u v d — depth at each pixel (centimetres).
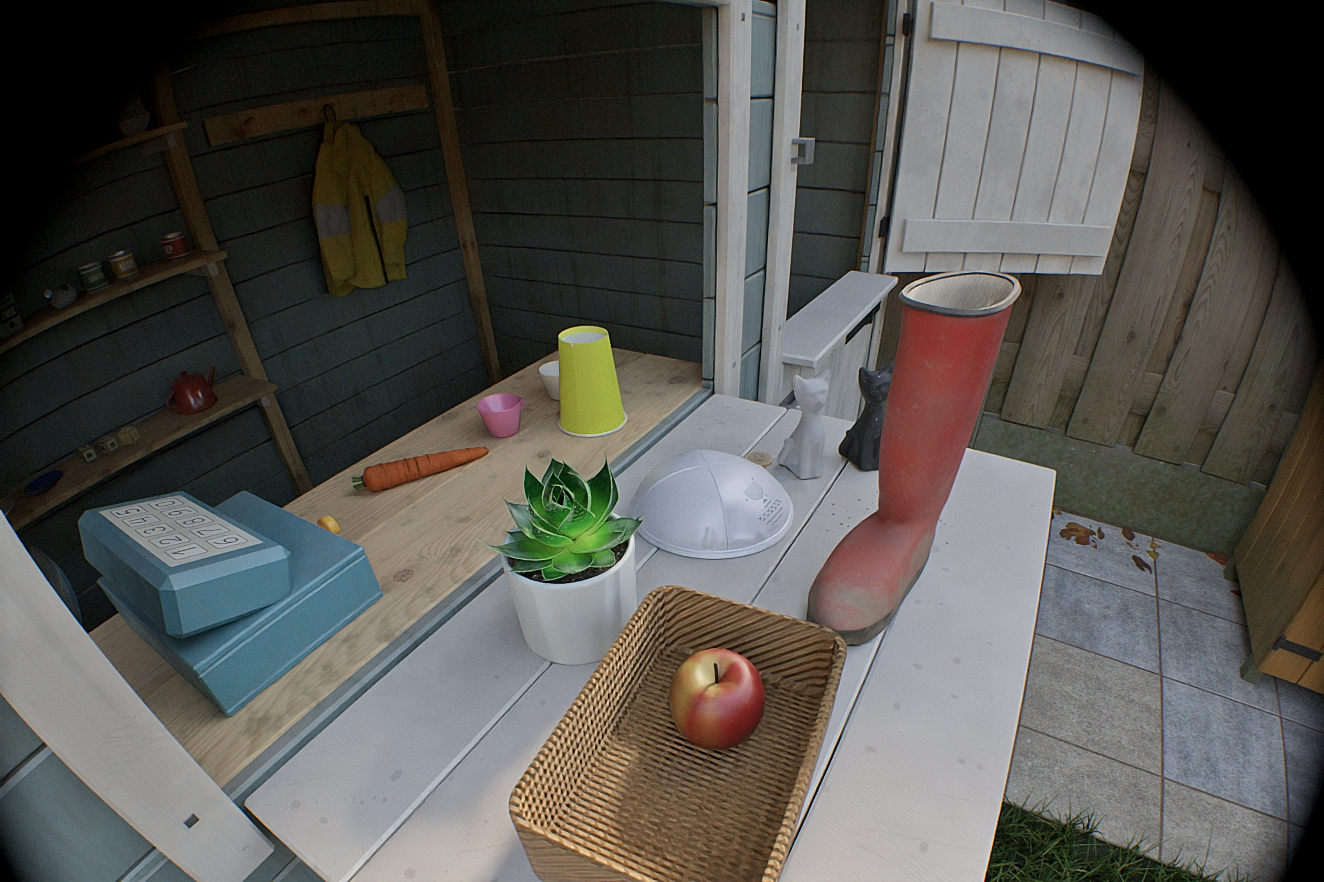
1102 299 147.1
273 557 44.6
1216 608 143.9
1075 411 163.9
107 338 130.9
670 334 196.1
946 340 37.1
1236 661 130.0
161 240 127.5
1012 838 102.7
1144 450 158.9
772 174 79.3
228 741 42.8
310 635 48.7
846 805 37.5
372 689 46.4
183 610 39.4
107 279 118.4
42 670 25.3
